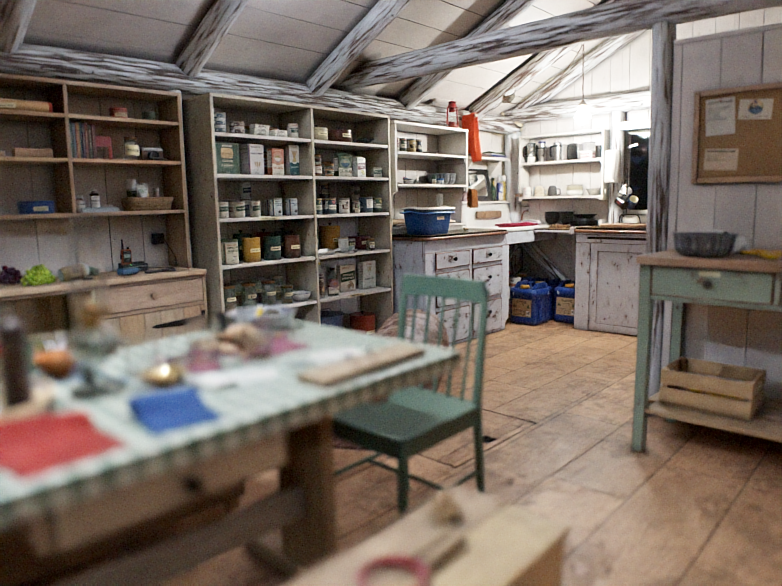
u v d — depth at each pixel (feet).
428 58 12.587
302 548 5.835
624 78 17.281
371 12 12.009
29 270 9.228
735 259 7.780
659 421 10.040
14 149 9.221
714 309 9.485
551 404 11.047
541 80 18.412
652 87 9.654
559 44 10.717
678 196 9.655
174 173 11.327
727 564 6.004
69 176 9.702
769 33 8.462
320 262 13.604
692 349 9.796
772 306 7.419
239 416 3.722
